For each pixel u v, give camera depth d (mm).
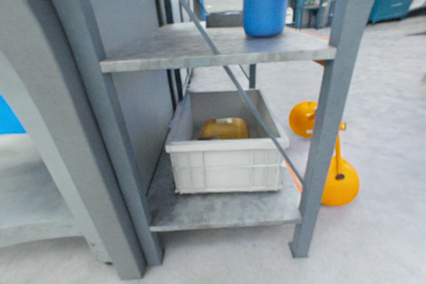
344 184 751
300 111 1149
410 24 4461
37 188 653
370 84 1817
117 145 430
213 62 359
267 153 562
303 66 2418
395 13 4987
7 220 563
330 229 698
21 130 483
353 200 792
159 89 990
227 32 633
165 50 423
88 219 538
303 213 539
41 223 547
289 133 1217
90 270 630
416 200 785
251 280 582
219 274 600
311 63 2512
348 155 1019
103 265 639
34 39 305
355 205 772
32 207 590
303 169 953
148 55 387
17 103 391
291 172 697
